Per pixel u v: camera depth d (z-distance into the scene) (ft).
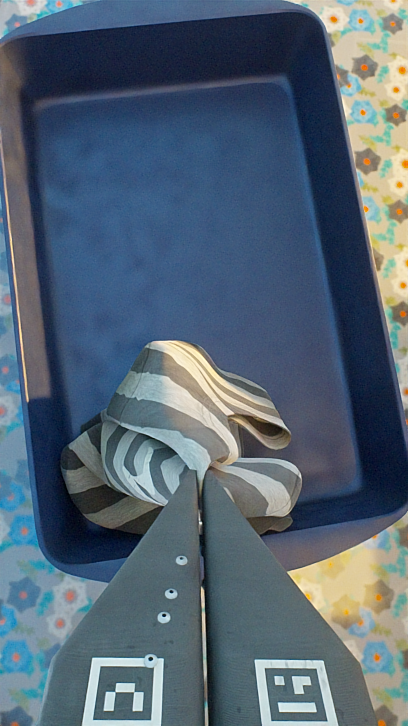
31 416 1.313
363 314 1.458
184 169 1.651
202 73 1.660
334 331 1.596
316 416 1.561
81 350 1.555
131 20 1.469
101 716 0.438
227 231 1.629
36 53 1.504
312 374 1.578
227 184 1.651
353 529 1.301
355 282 1.479
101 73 1.603
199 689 0.471
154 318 1.579
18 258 1.389
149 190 1.636
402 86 1.743
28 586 1.467
